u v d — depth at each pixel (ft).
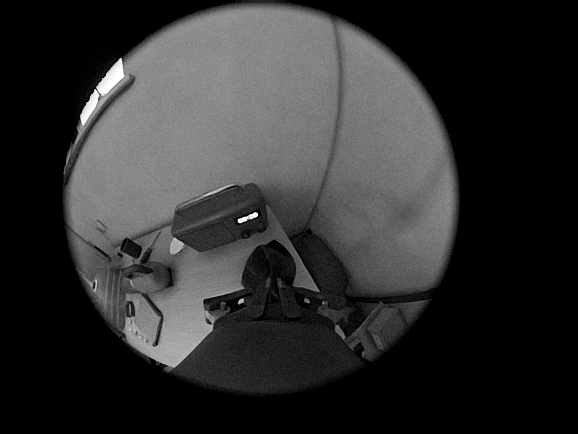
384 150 0.673
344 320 0.997
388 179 0.748
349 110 0.868
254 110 0.828
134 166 0.585
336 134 1.346
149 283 0.395
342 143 1.322
